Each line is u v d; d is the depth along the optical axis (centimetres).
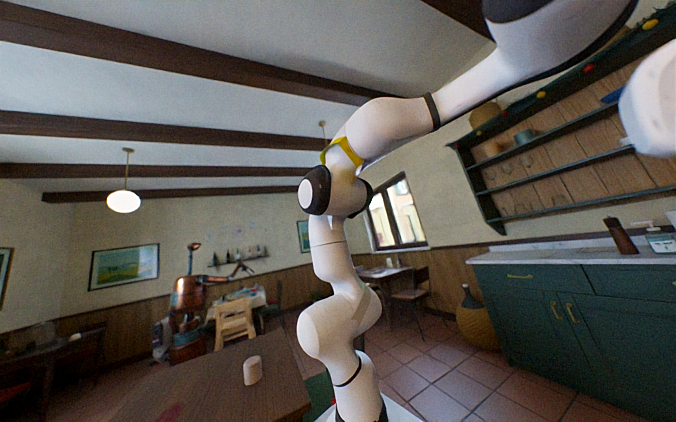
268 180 382.0
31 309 246.7
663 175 105.8
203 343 223.5
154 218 359.2
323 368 188.7
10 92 141.0
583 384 111.8
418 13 141.0
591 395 112.1
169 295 332.5
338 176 38.8
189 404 72.1
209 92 171.1
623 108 14.3
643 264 90.9
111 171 239.1
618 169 118.6
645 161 110.3
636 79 12.6
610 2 15.8
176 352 204.6
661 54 11.8
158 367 261.8
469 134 172.4
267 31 134.1
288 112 212.8
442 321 236.7
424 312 271.5
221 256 382.8
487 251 191.3
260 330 328.6
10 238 232.6
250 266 397.7
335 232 44.9
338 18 134.5
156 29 121.6
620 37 104.3
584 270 108.6
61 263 290.0
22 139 182.0
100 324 288.3
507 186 156.0
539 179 151.3
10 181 237.7
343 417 37.2
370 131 30.3
